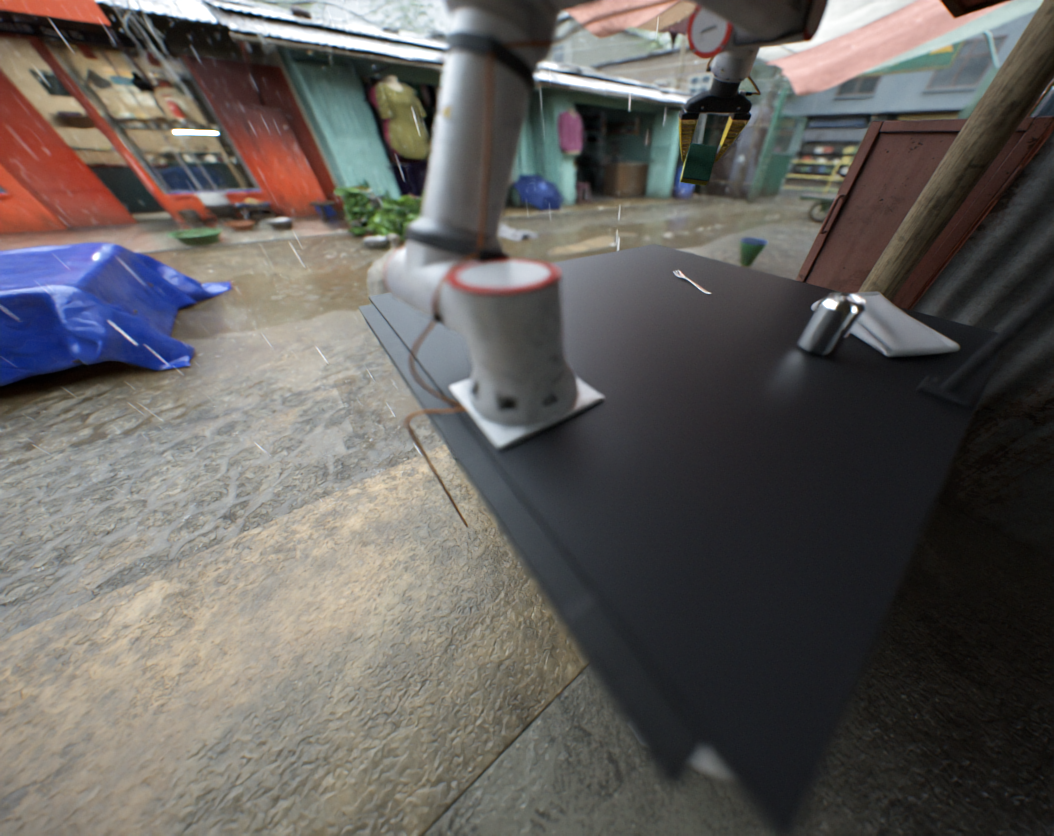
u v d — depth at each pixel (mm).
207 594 842
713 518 329
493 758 629
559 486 355
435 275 382
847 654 242
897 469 388
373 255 3469
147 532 984
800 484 366
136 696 685
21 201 3698
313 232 4192
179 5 3558
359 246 3743
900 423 455
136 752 623
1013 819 587
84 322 1435
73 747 626
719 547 305
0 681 698
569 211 6172
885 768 632
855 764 635
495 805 584
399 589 863
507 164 396
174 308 2194
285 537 968
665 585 277
